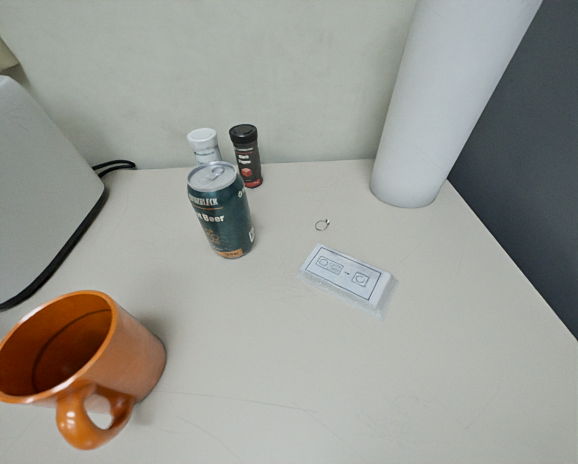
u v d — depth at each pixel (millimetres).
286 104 439
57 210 338
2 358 170
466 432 206
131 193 452
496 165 400
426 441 203
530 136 342
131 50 373
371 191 431
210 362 250
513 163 370
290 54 383
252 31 360
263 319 279
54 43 364
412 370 239
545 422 208
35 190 310
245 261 336
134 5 336
